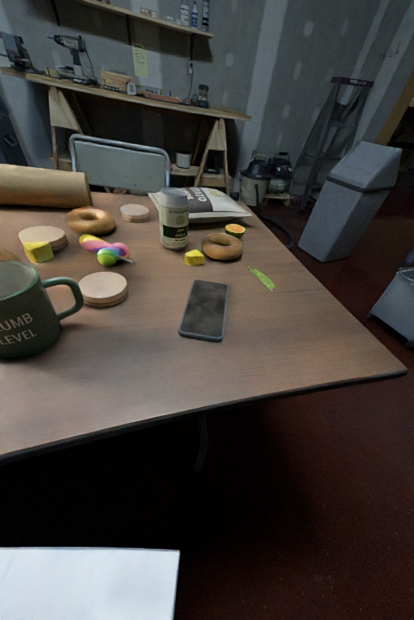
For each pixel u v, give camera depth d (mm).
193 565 708
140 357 327
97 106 2584
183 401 288
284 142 3212
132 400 282
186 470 860
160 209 500
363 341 408
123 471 838
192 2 2303
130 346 339
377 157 1737
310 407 1098
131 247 543
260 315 424
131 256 515
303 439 991
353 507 855
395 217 3383
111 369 309
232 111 2541
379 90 2721
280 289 494
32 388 281
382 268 2221
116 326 363
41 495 778
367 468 950
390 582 745
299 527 795
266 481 868
